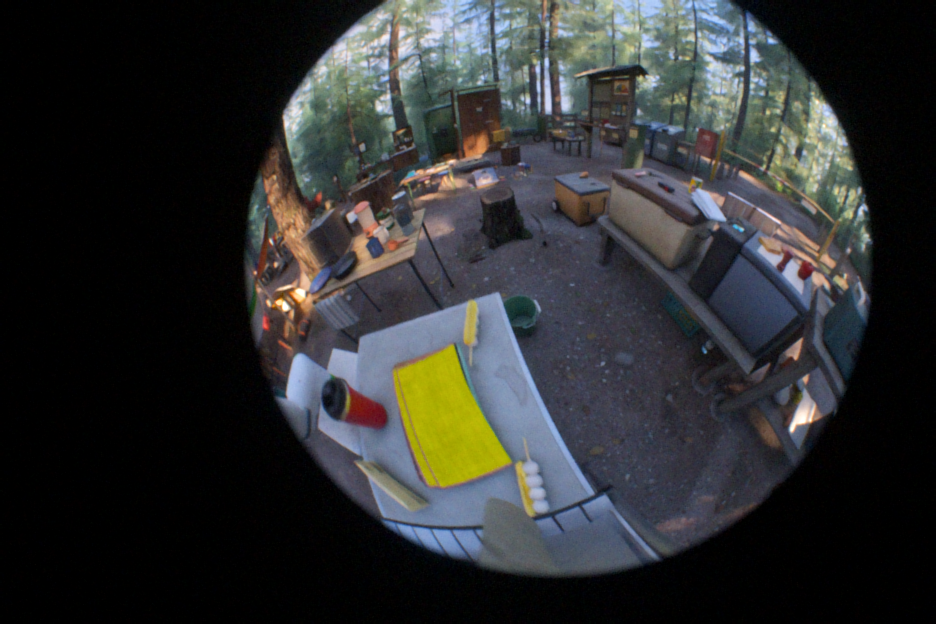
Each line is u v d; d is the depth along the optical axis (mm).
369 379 280
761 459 335
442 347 379
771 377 472
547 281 1601
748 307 647
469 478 173
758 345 591
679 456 605
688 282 1034
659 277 1085
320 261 626
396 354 346
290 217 620
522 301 1271
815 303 377
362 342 347
